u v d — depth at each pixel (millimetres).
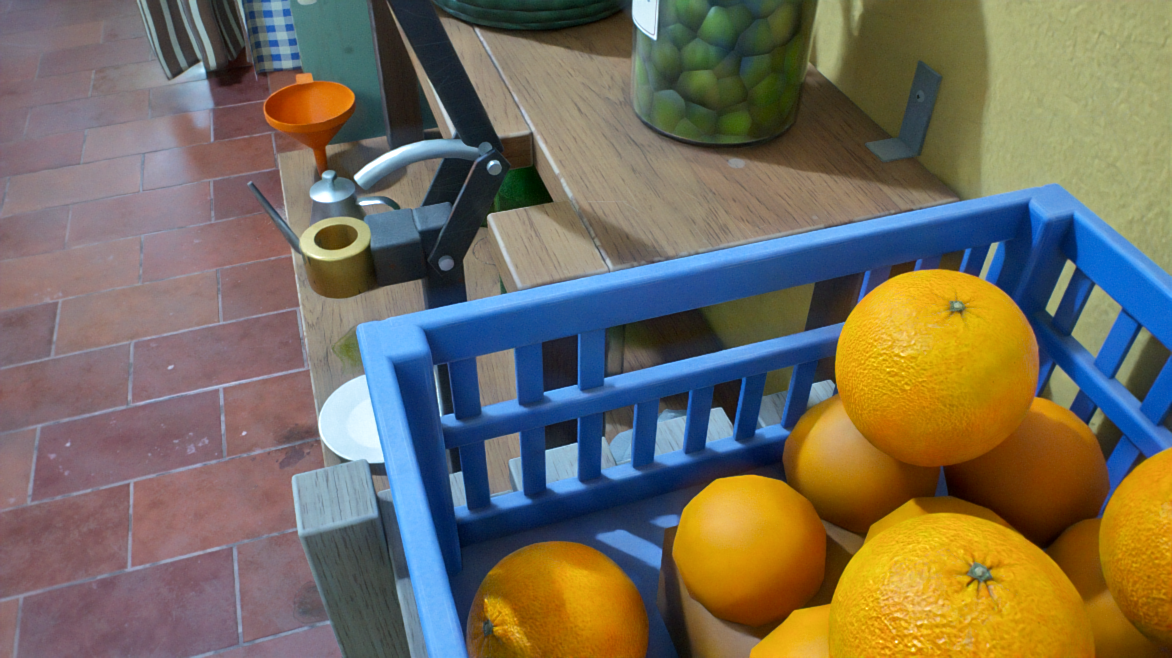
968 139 577
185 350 1684
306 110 1259
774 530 354
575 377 594
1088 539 353
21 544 1364
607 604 362
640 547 463
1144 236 462
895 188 595
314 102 1261
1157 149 443
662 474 475
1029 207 429
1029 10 503
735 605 355
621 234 554
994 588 243
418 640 432
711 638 366
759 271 399
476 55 729
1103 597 337
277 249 1911
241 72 2500
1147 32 433
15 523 1392
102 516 1406
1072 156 497
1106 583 304
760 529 354
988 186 568
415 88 1270
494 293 1100
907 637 243
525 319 373
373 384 335
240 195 2058
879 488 383
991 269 464
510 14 744
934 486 394
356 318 1065
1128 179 464
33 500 1426
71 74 2497
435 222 604
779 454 499
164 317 1751
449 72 544
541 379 407
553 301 372
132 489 1447
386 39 1210
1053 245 431
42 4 2859
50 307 1769
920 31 599
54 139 2239
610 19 782
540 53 733
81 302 1781
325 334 1044
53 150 2200
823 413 407
